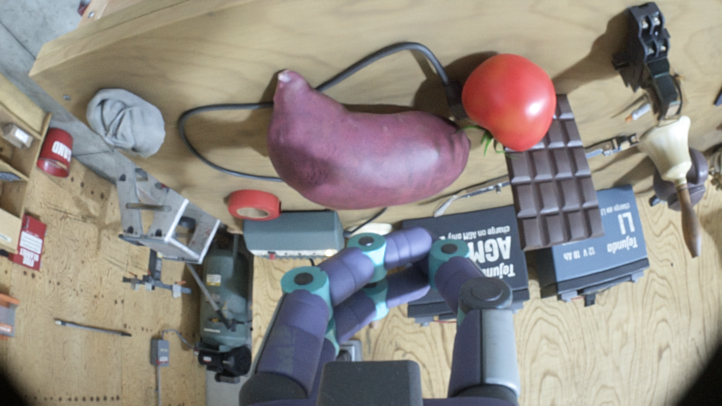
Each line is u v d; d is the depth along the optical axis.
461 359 0.083
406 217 0.542
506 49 0.235
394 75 0.259
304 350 0.082
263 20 0.211
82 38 0.230
